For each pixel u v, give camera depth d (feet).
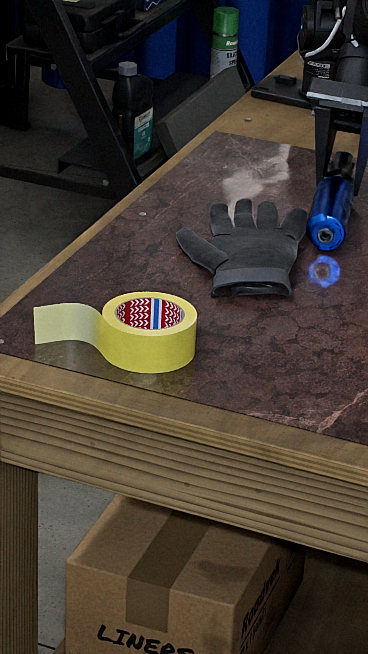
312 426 4.797
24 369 5.026
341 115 6.139
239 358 5.138
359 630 6.582
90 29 11.621
